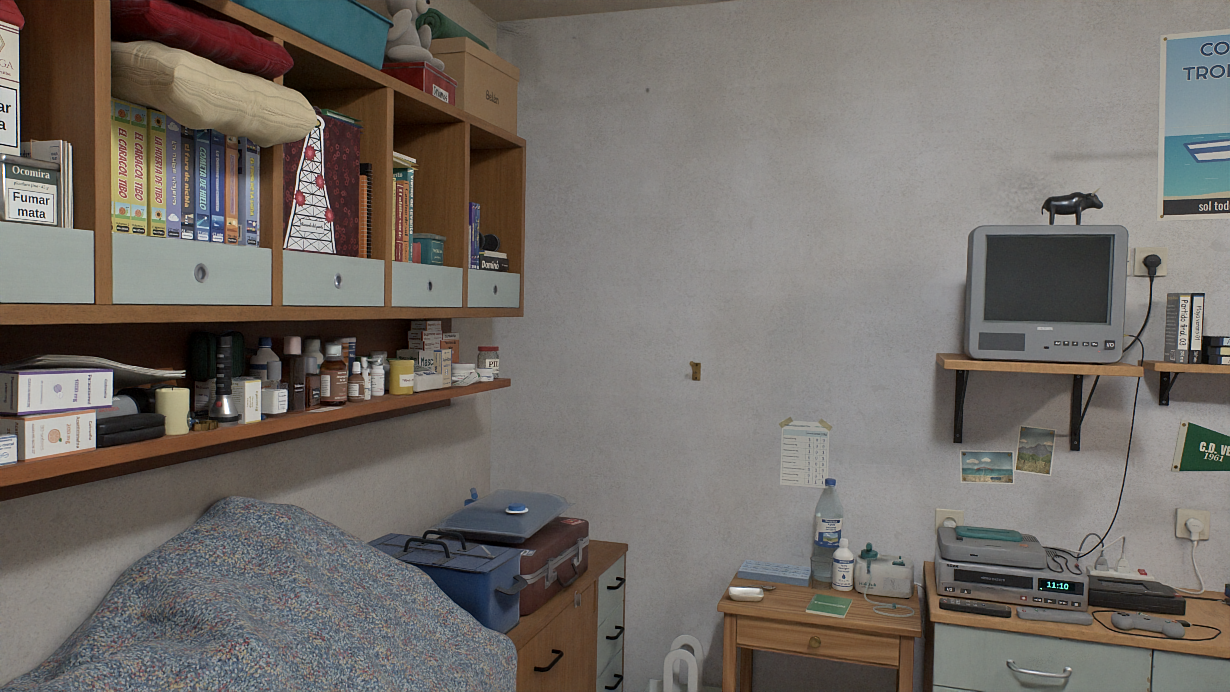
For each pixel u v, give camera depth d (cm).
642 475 295.2
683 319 288.9
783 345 279.1
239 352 178.7
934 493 266.6
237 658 141.1
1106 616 220.5
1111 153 248.7
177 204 142.6
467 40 234.5
